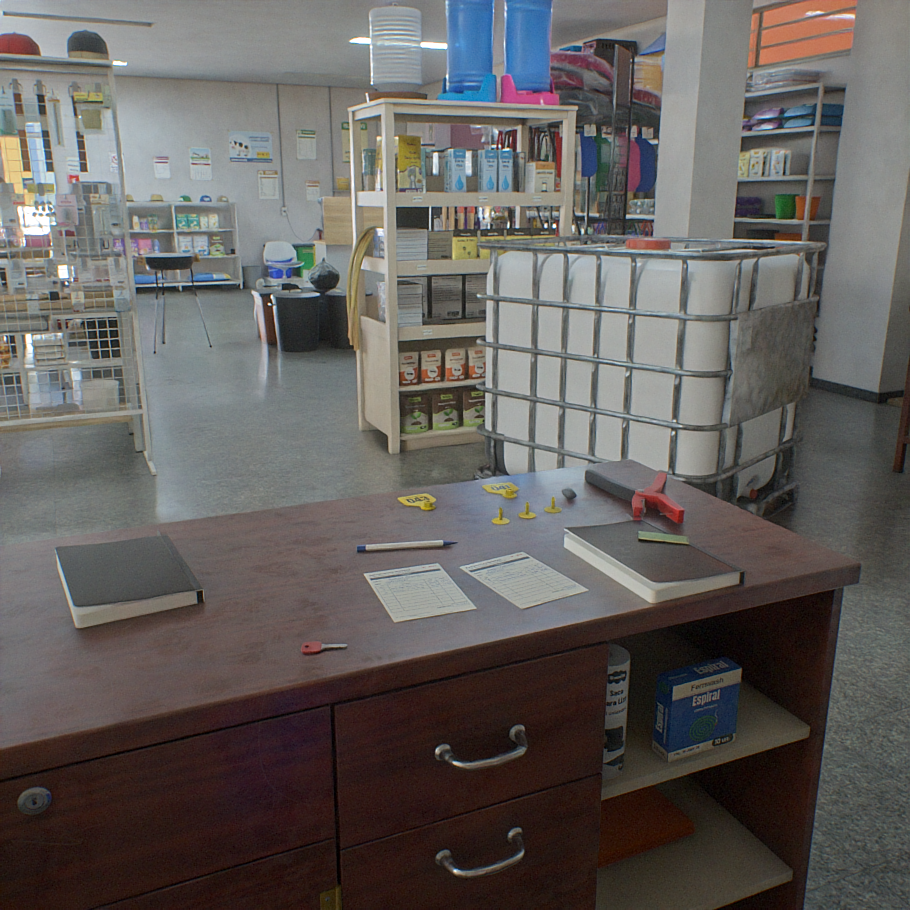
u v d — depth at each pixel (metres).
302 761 0.955
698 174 5.117
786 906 1.424
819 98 6.226
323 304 8.680
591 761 1.125
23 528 3.882
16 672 0.951
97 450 5.053
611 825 1.460
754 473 3.826
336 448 5.094
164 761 0.890
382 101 4.481
